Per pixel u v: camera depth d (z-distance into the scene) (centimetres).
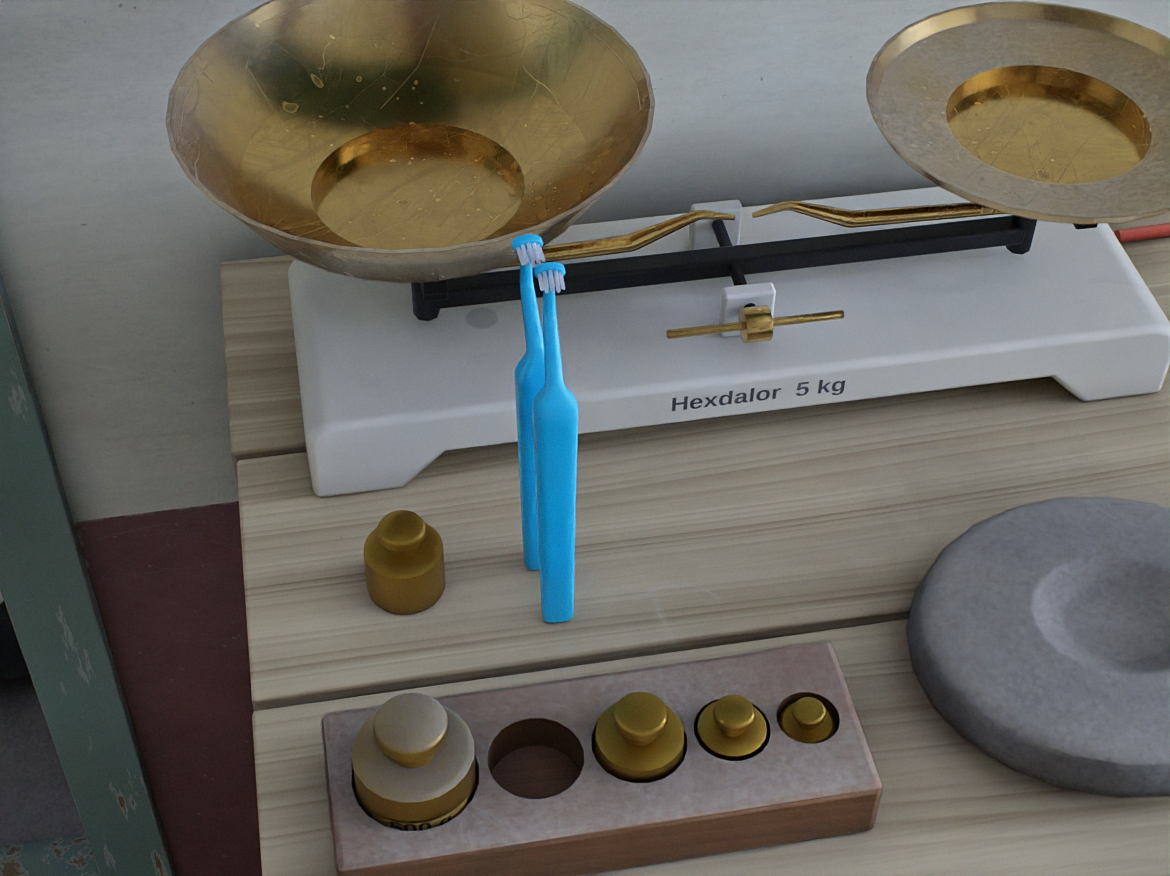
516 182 75.7
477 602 73.8
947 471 79.5
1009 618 69.4
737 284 78.5
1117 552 71.9
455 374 76.9
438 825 62.9
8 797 159.8
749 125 91.8
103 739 116.5
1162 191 73.8
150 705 116.8
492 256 66.4
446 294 71.2
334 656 71.7
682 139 91.6
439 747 61.5
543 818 63.0
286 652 71.8
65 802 159.5
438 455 77.1
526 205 72.9
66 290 91.2
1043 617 69.6
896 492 78.6
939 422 81.7
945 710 68.2
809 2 87.1
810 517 77.4
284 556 75.4
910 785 67.8
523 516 72.6
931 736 69.4
